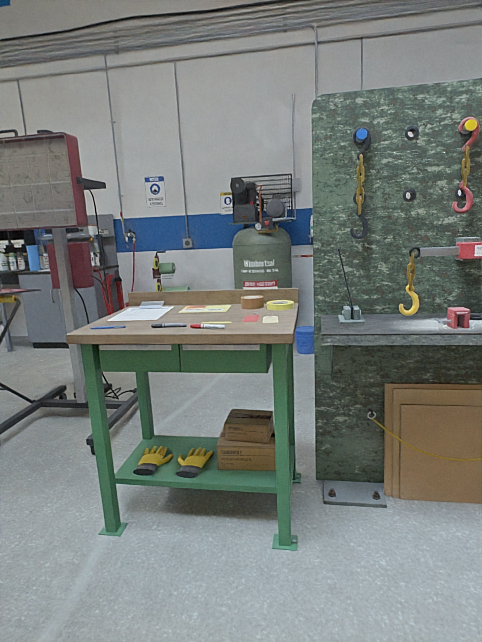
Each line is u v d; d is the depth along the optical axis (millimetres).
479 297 1757
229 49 4358
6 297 3030
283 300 1927
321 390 1961
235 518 1850
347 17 4122
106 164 4837
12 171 2241
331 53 4214
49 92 4760
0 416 3040
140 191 4842
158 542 1730
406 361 1866
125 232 4977
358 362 1903
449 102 1618
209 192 4717
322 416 1989
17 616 1422
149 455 1981
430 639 1276
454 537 1678
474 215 1691
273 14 4184
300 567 1568
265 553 1644
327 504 1910
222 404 3059
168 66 4492
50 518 1910
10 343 4765
